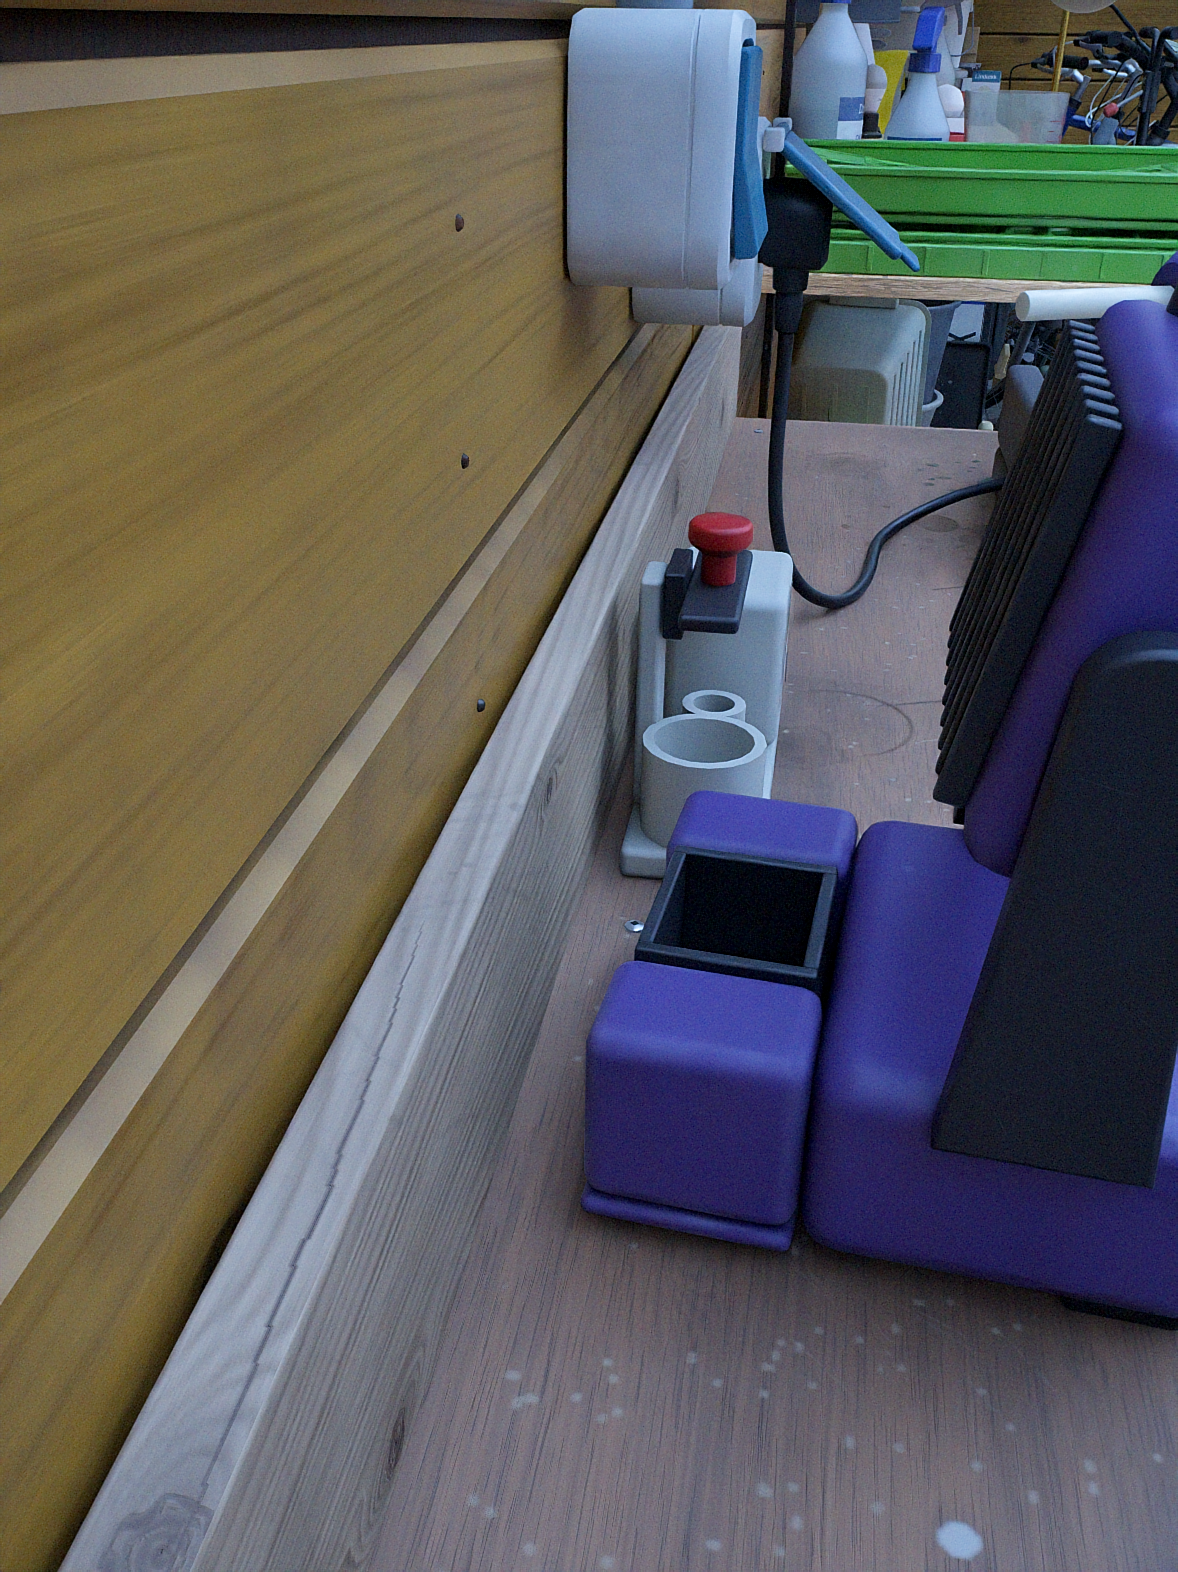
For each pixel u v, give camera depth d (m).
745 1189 0.335
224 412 0.213
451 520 0.352
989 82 3.284
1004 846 0.280
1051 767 0.259
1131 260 1.287
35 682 0.167
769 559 0.580
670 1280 0.343
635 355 0.666
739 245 0.459
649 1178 0.341
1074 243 1.293
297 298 0.237
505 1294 0.339
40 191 0.159
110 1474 0.196
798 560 0.805
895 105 3.364
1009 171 1.267
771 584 0.554
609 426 0.600
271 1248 0.232
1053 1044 0.280
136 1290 0.211
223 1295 0.224
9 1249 0.178
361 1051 0.277
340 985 0.297
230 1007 0.238
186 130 0.192
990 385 3.773
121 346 0.180
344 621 0.277
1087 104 4.600
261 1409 0.206
